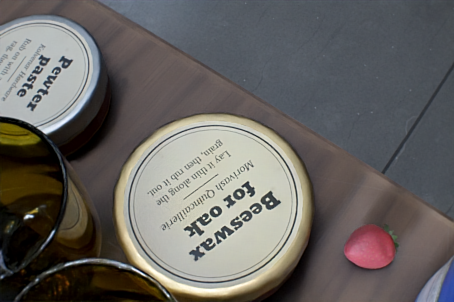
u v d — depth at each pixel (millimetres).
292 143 354
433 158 1150
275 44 1275
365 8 1307
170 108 367
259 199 301
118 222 299
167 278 286
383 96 1212
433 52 1253
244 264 288
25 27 358
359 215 334
